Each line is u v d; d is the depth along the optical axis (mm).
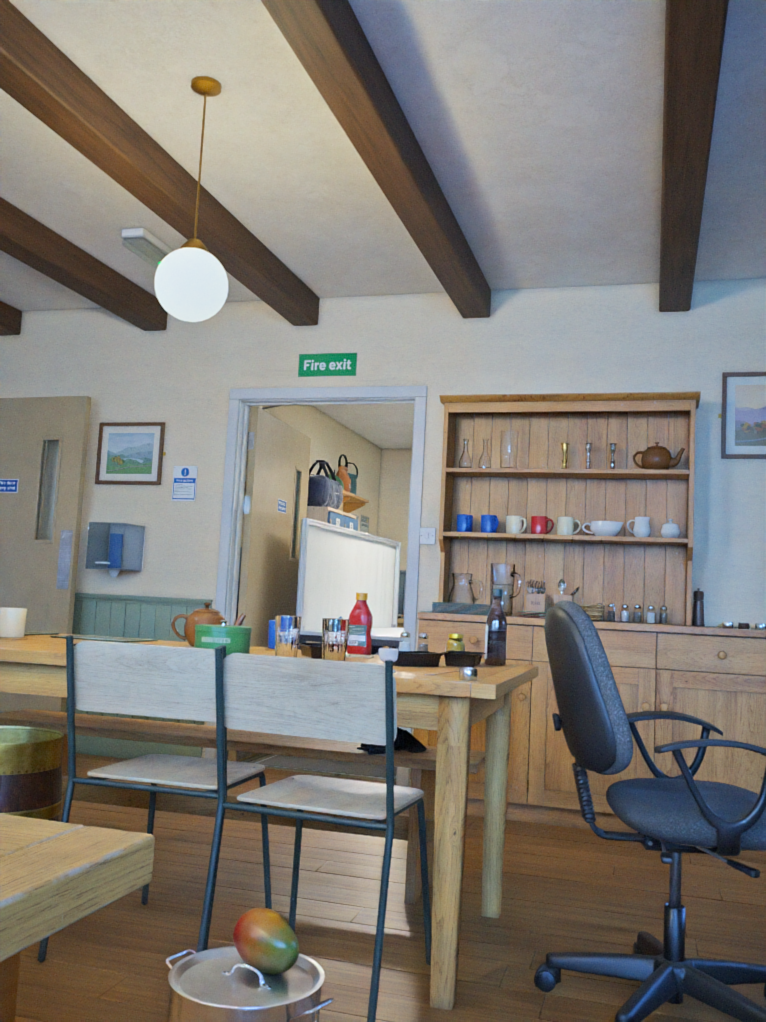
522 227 4070
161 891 2916
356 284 4911
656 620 4455
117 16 2715
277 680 2169
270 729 2184
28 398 5415
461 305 4701
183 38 2807
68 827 685
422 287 4906
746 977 2249
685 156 3058
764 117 3083
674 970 2179
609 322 4712
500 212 3927
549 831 3966
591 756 2149
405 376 4980
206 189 3847
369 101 2828
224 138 3410
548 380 4766
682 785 2379
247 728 2205
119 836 667
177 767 2564
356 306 5102
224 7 2649
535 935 2691
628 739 2083
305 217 4080
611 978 2401
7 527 5363
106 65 2973
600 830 2280
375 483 8736
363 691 2096
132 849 649
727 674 3931
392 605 7409
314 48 2569
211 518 5204
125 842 652
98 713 5257
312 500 6403
